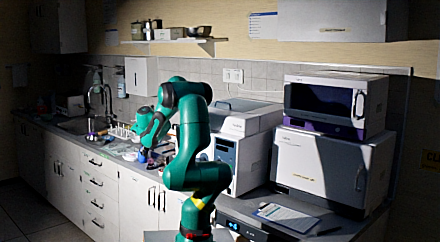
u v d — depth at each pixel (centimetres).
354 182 121.7
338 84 124.2
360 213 120.5
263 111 160.5
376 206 127.4
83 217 282.0
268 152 161.2
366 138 119.3
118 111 321.3
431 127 119.6
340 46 149.3
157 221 198.0
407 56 124.7
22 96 410.6
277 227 127.6
